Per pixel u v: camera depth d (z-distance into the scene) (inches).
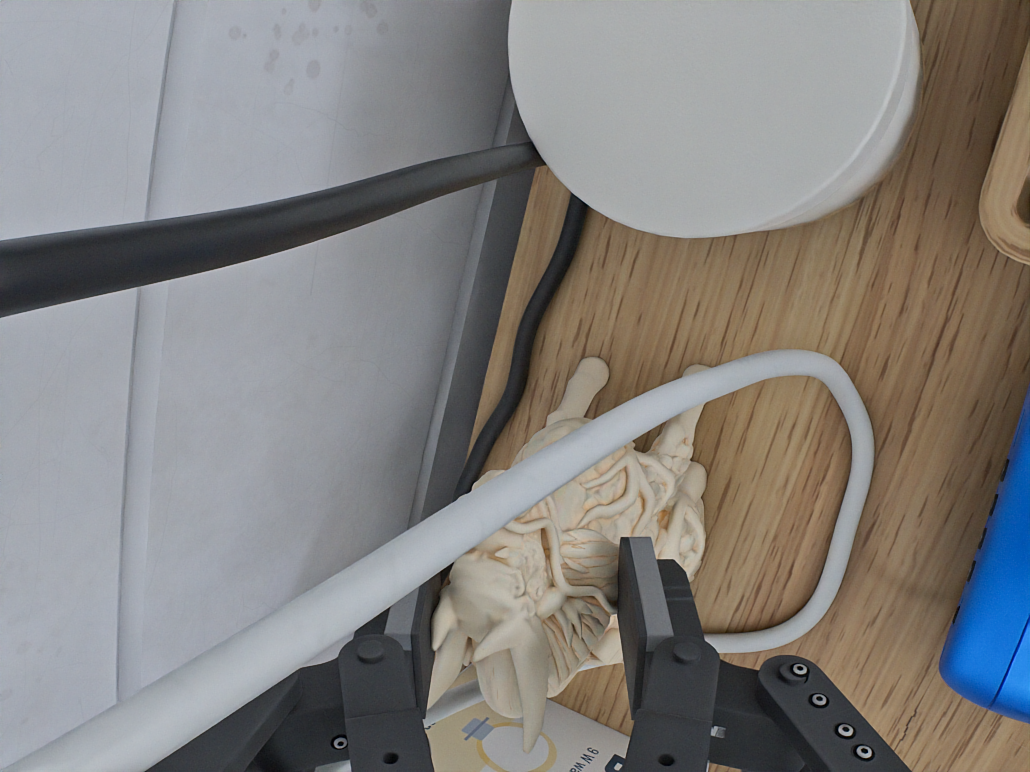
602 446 4.96
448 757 10.06
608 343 10.11
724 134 6.08
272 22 7.40
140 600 8.69
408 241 10.58
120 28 6.11
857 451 8.60
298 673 5.68
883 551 8.86
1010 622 6.92
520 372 10.55
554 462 4.59
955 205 7.90
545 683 6.90
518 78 6.83
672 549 8.68
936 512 8.50
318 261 9.24
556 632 7.07
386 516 12.68
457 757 10.09
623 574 7.18
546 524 7.02
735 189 6.11
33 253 2.39
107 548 7.99
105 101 6.26
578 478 7.81
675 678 5.61
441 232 11.15
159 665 9.28
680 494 9.19
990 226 6.61
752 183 6.04
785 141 5.86
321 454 10.64
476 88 10.59
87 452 7.38
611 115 6.49
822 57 5.62
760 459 9.40
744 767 5.70
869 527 8.90
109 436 7.55
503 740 10.50
